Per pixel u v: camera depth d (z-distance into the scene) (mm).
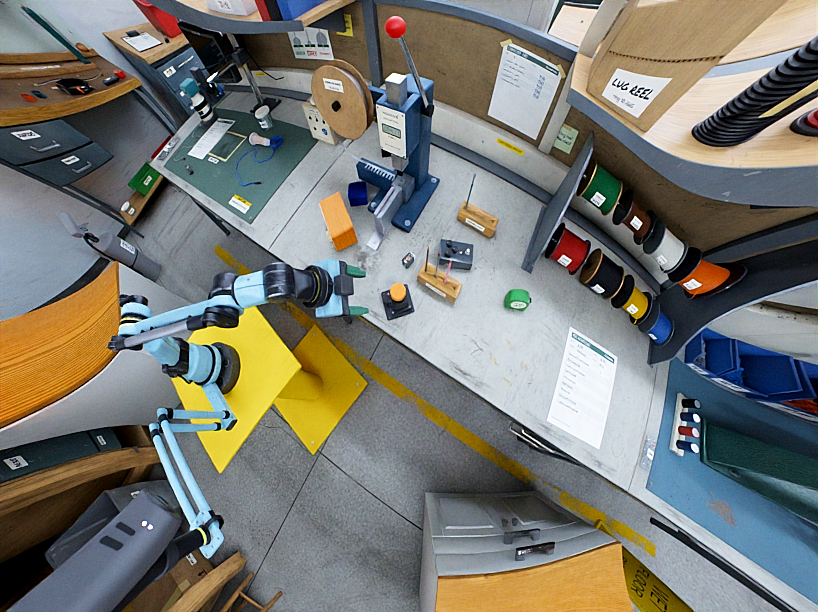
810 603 463
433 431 1453
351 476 1398
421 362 1568
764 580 467
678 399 575
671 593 753
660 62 260
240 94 1133
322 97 585
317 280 401
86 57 1503
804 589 466
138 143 1825
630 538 1138
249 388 719
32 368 833
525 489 1330
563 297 707
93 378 828
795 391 533
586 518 1233
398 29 288
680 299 542
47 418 823
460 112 789
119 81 1417
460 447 1421
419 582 1209
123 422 1126
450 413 1477
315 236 796
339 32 710
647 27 250
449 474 1381
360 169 787
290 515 1336
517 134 743
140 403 1172
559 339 672
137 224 2118
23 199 1543
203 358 602
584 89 343
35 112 1278
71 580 150
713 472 518
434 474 1385
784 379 547
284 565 1242
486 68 612
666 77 264
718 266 429
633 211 490
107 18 1530
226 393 713
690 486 510
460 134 844
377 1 543
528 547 672
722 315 420
